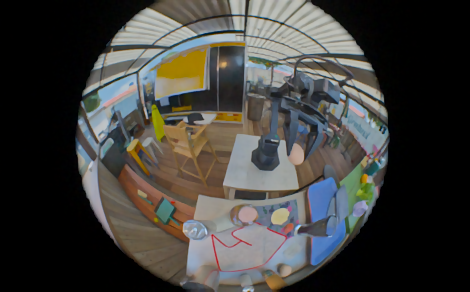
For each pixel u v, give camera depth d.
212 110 2.365
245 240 0.132
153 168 1.185
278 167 0.519
